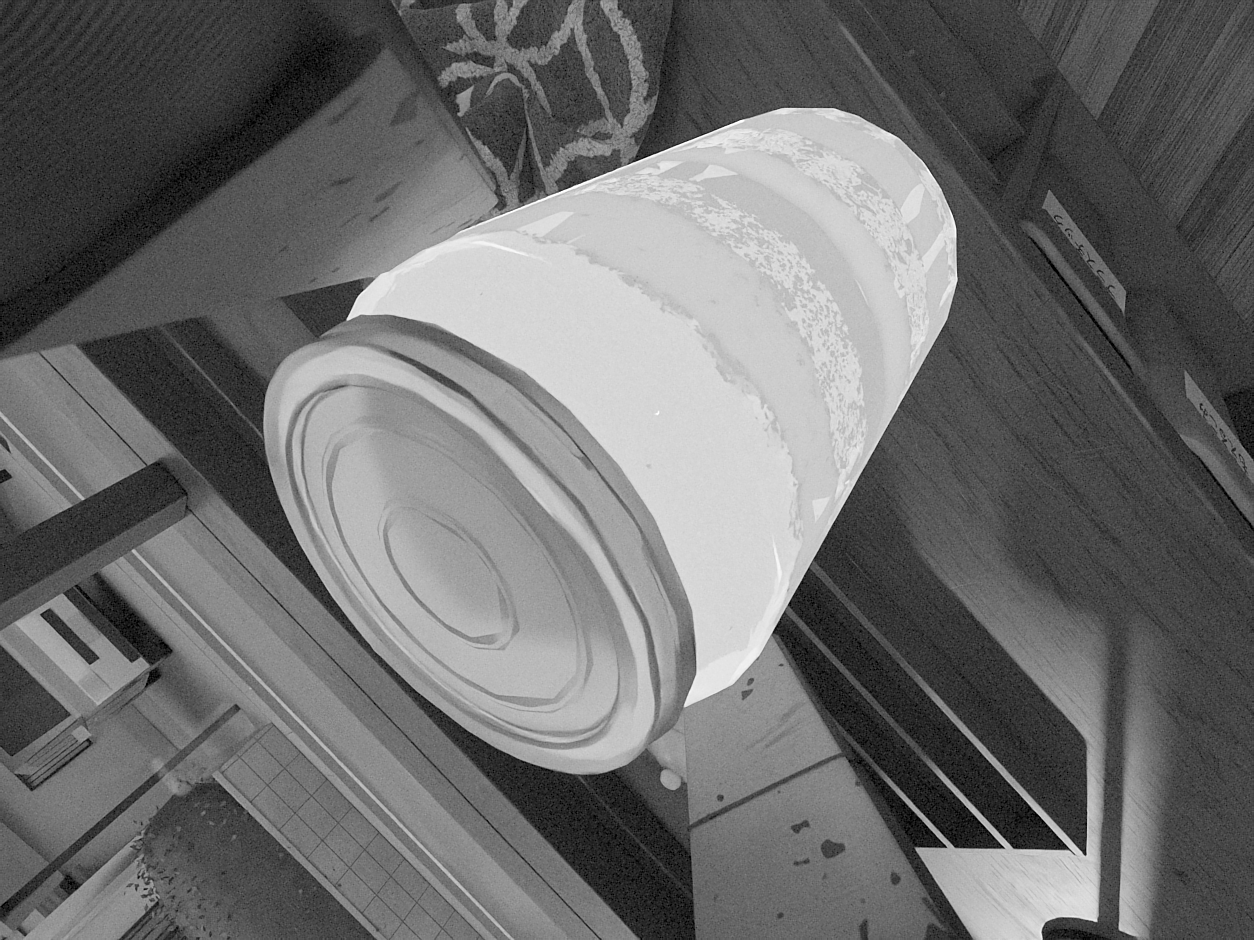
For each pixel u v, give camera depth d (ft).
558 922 2.053
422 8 1.079
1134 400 0.866
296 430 0.236
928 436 1.034
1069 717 1.181
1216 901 1.231
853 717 1.414
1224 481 1.914
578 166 0.973
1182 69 2.700
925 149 0.828
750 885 0.195
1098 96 2.879
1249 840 1.122
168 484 1.656
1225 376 2.999
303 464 0.253
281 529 1.607
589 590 0.190
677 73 0.937
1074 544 1.003
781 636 1.407
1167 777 1.140
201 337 1.586
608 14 0.852
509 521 0.195
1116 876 1.332
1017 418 0.947
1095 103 2.896
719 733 0.254
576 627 0.202
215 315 1.746
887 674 1.335
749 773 0.230
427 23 1.038
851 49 0.812
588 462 0.174
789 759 0.225
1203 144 2.787
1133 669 1.064
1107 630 1.051
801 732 0.232
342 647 1.689
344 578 0.284
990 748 1.201
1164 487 0.893
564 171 0.994
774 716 0.246
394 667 0.293
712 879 0.203
